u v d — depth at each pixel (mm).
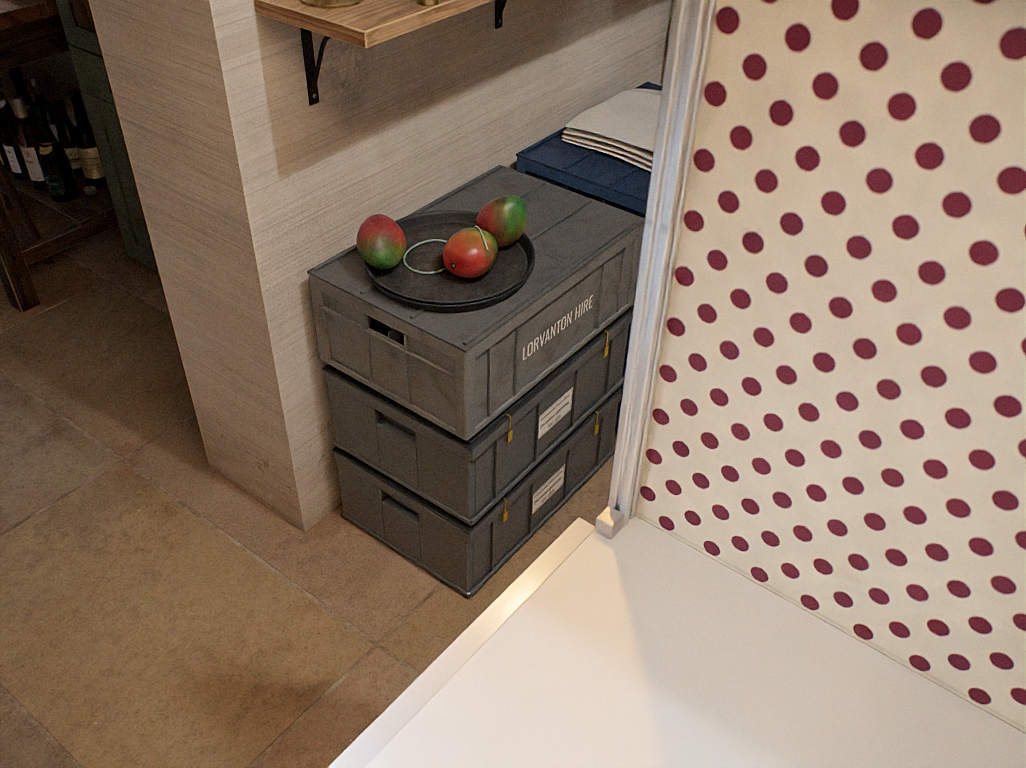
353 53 1685
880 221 837
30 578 2058
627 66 2511
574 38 2247
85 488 2274
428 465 1859
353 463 2038
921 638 1051
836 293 901
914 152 787
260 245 1693
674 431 1136
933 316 850
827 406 974
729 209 930
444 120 1974
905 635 1064
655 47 2594
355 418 1941
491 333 1632
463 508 1861
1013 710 1019
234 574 2078
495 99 2090
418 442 1839
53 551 2119
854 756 998
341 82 1690
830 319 920
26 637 1938
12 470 2317
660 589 1167
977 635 999
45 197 2997
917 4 729
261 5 1458
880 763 993
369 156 1831
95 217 2918
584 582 1173
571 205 1996
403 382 1770
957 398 875
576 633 1113
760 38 823
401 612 2008
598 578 1179
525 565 2116
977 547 943
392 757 986
